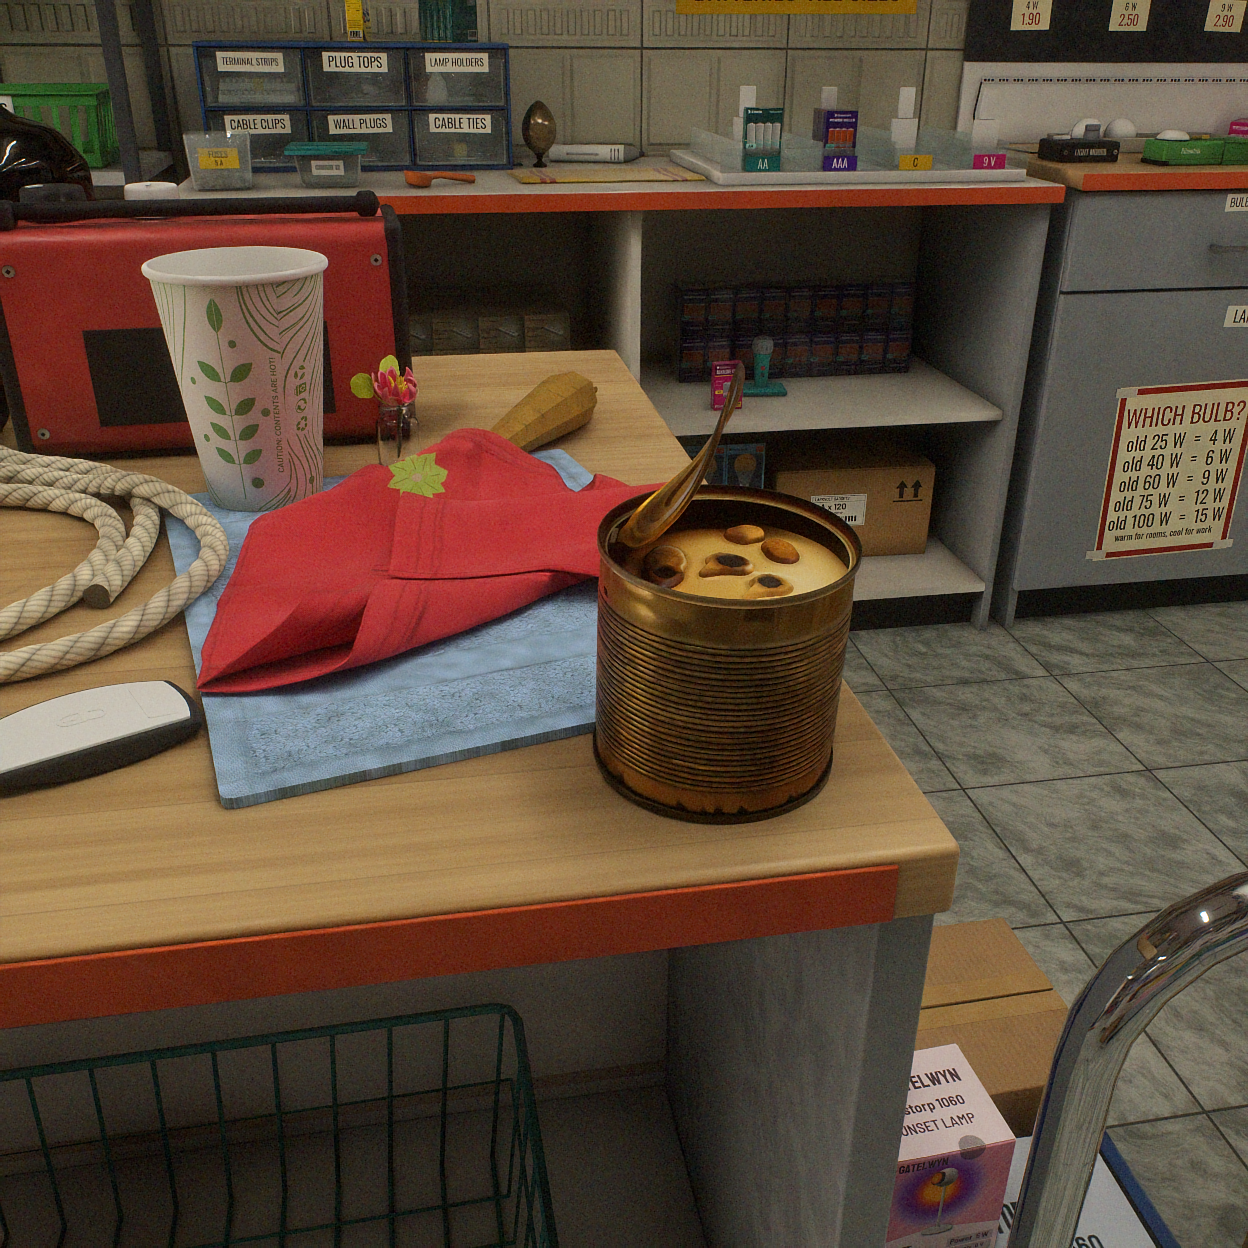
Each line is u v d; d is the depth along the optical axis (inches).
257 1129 28.65
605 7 92.91
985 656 95.01
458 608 17.63
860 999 15.21
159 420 25.06
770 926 13.57
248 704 16.07
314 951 12.57
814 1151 17.74
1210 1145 53.60
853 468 98.18
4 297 23.42
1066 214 85.61
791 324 98.12
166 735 15.21
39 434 24.61
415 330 87.31
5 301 23.46
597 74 94.78
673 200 78.46
